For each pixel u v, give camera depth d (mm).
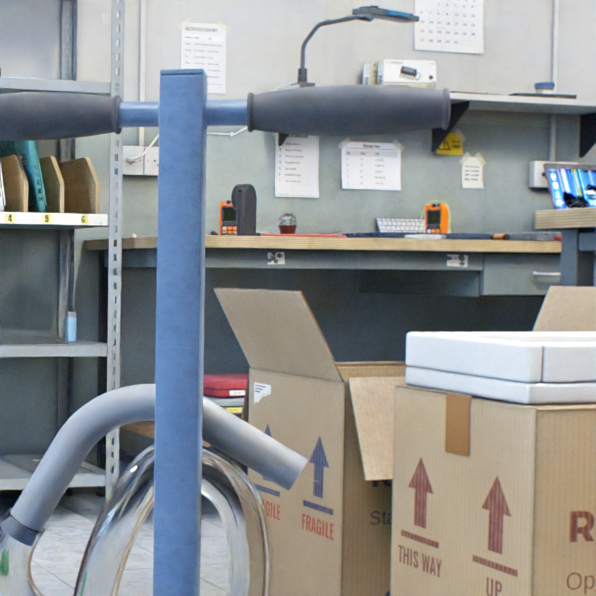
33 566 3036
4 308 3954
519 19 4409
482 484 1551
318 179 4226
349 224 4263
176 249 933
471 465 1572
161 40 4059
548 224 2304
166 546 942
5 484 3538
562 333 1751
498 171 4409
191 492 936
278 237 3409
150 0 4044
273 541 2057
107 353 3602
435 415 1642
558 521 1467
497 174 4408
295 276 4216
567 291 2232
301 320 1880
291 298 1873
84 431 991
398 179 4303
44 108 950
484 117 4386
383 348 4315
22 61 3939
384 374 2201
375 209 4287
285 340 1961
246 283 4170
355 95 900
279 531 2039
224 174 4135
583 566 1477
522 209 4441
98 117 945
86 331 4028
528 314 4463
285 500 2020
